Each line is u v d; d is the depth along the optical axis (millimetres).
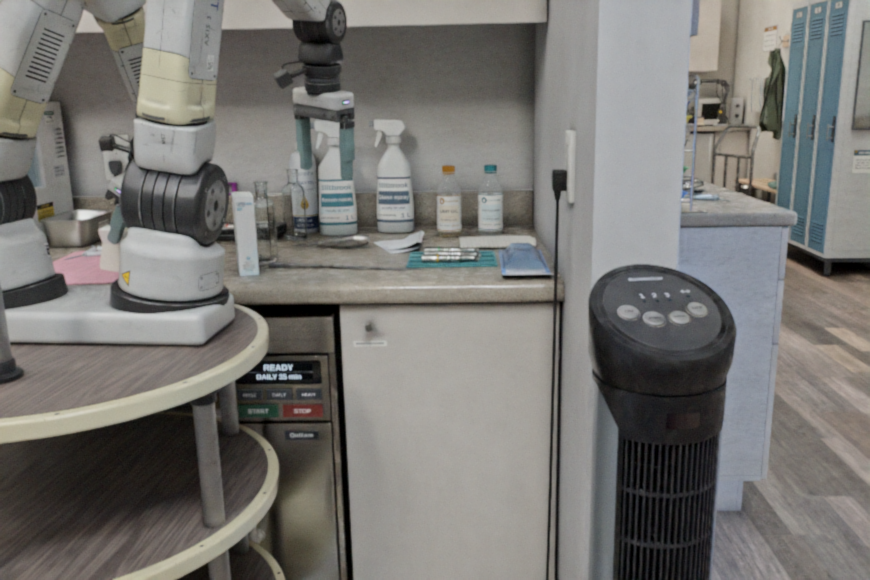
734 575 2024
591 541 981
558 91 1437
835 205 5147
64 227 1782
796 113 5646
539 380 1438
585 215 1137
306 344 1425
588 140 1102
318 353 1446
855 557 2093
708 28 7785
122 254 1094
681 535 910
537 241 1762
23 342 1107
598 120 1038
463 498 1500
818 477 2529
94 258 1655
